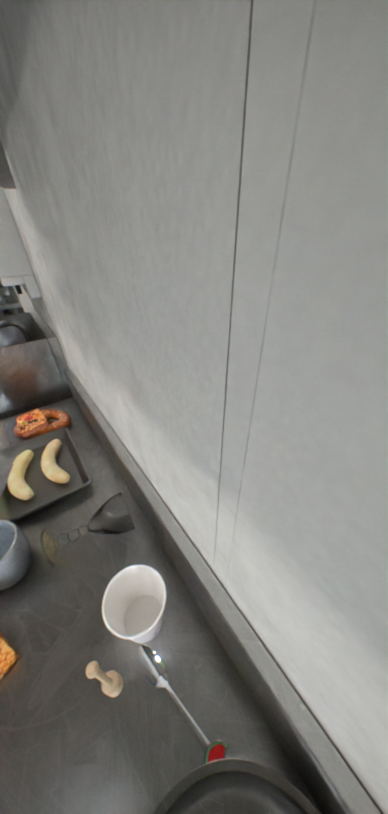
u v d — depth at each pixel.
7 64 0.262
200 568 0.323
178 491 0.322
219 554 0.280
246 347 0.127
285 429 0.126
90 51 0.143
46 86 0.206
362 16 0.058
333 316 0.087
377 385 0.084
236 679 0.312
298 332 0.100
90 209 0.224
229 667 0.320
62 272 0.407
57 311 0.604
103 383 0.465
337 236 0.078
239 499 0.193
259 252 0.102
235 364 0.139
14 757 0.271
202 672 0.318
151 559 0.429
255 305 0.113
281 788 0.214
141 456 0.427
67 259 0.351
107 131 0.158
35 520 0.495
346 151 0.069
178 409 0.226
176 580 0.402
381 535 0.103
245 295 0.116
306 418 0.113
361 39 0.059
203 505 0.264
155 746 0.274
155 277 0.175
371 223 0.070
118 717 0.291
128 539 0.458
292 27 0.068
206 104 0.097
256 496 0.172
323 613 0.157
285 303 0.100
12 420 0.767
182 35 0.095
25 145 0.316
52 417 0.744
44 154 0.270
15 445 0.639
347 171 0.070
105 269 0.247
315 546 0.140
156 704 0.298
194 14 0.088
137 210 0.163
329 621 0.155
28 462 0.600
